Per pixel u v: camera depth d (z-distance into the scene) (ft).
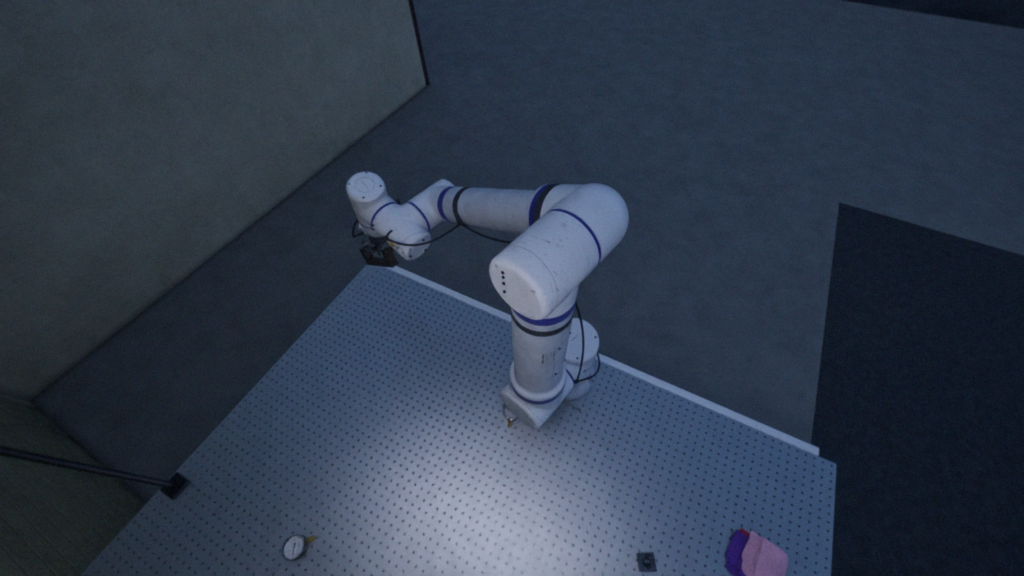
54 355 7.346
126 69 6.699
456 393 4.563
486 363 4.772
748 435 4.250
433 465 4.123
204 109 7.937
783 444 4.192
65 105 6.240
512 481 4.025
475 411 4.440
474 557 3.663
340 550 3.709
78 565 4.047
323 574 3.606
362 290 5.416
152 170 7.569
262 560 3.673
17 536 3.910
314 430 4.346
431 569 3.615
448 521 3.831
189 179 8.187
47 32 5.798
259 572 3.621
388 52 11.452
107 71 6.507
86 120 6.513
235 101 8.382
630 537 3.735
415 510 3.889
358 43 10.462
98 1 6.121
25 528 4.084
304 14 8.941
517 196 2.721
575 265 2.057
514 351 2.977
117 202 7.289
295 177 10.356
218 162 8.554
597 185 2.281
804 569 3.576
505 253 2.027
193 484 4.052
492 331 5.022
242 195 9.300
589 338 3.869
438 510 3.886
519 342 2.704
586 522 3.810
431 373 4.708
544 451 4.186
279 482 4.051
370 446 4.248
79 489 5.443
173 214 8.178
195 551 3.721
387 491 3.989
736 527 3.769
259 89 8.714
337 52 10.027
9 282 6.455
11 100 5.749
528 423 3.773
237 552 3.711
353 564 3.645
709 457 4.141
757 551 3.581
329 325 5.106
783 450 4.158
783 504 3.873
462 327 5.061
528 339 2.569
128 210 7.481
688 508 3.893
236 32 7.908
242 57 8.175
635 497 3.926
